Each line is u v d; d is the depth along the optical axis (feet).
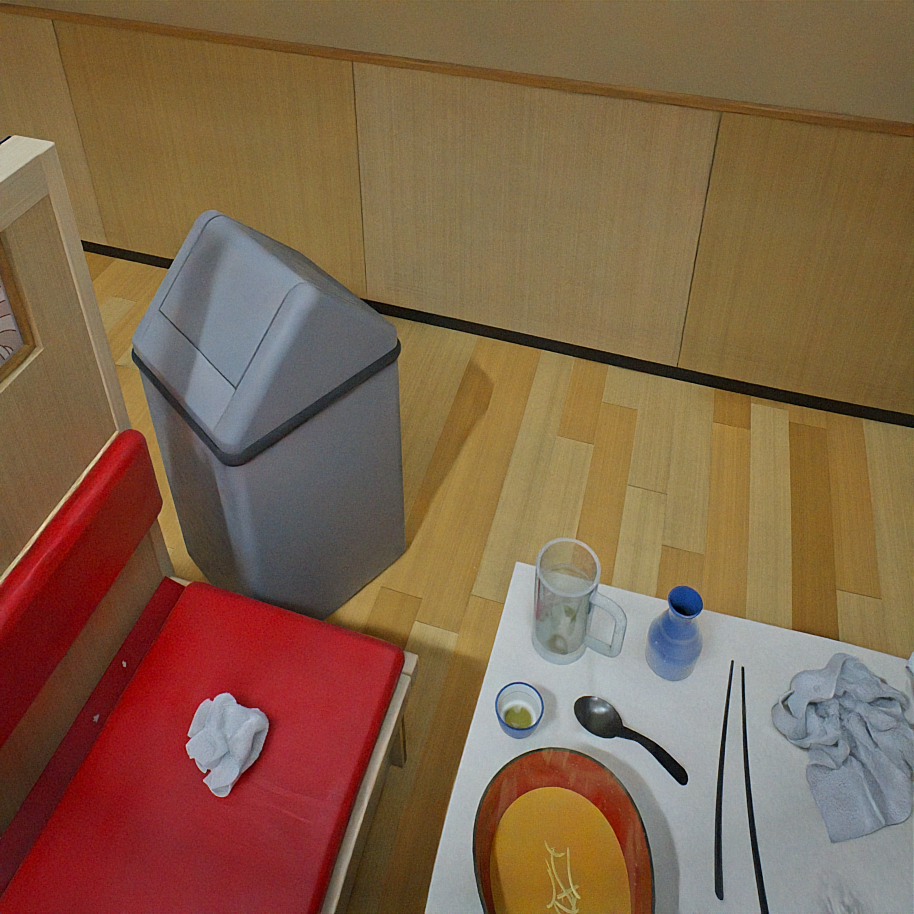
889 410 7.123
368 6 6.805
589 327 7.627
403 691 4.209
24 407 3.434
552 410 7.344
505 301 7.780
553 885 2.622
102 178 8.588
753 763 2.983
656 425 7.208
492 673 3.277
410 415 7.295
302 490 5.003
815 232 6.517
